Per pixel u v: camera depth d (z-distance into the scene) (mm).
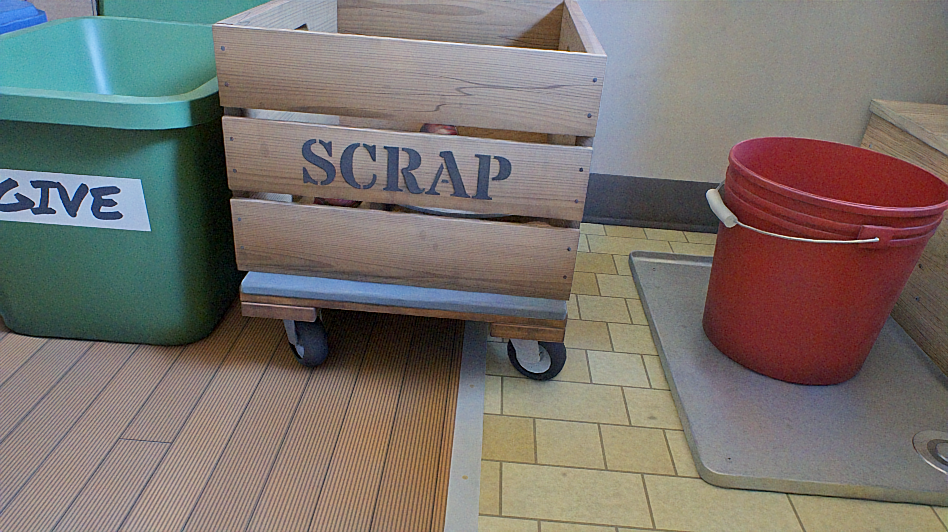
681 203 1306
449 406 824
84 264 822
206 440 746
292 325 839
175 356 873
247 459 726
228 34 668
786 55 1175
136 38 1085
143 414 775
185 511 661
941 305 968
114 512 654
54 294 847
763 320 881
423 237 756
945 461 790
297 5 866
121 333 876
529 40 1067
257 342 911
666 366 900
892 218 769
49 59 989
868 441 812
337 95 689
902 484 752
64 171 758
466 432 784
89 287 840
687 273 1161
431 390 848
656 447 786
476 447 764
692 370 914
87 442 731
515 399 844
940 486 754
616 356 941
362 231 758
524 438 784
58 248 811
